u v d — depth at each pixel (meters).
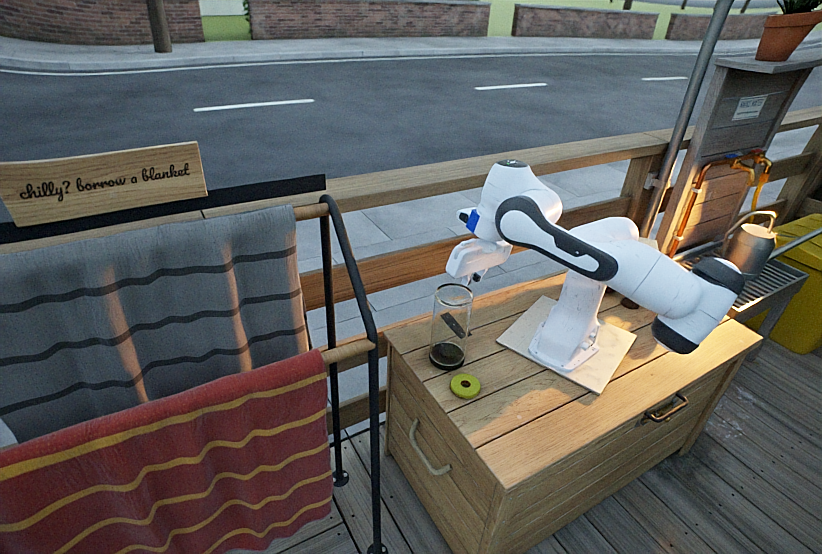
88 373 0.911
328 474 1.137
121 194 0.846
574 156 1.491
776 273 2.058
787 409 2.045
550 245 0.921
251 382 0.878
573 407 1.211
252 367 1.117
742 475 1.749
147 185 0.862
